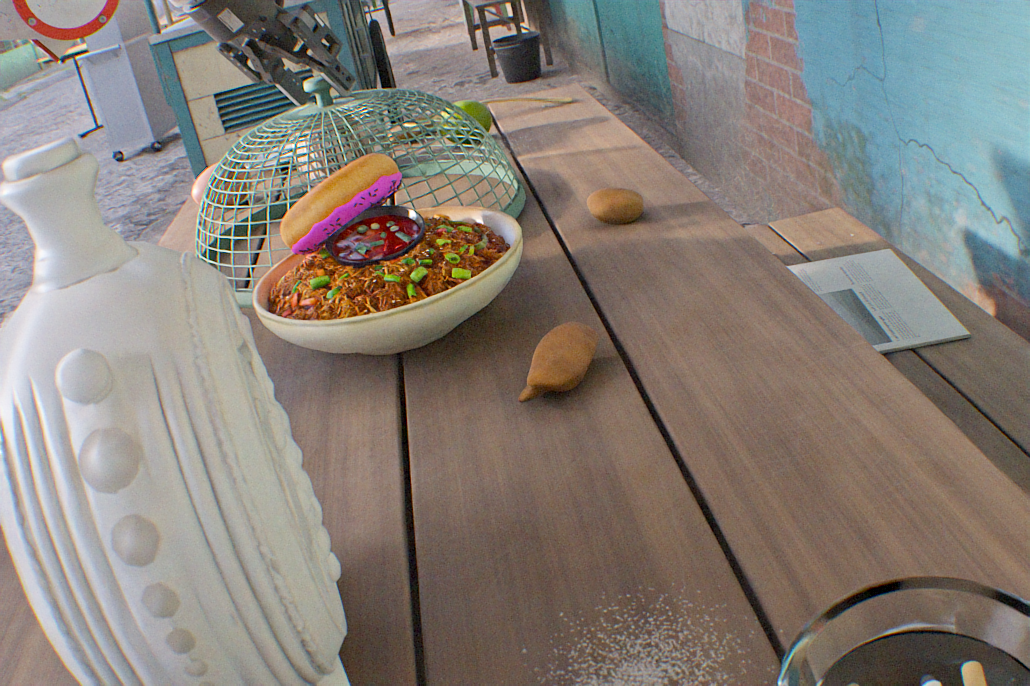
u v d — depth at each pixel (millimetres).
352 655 405
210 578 276
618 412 545
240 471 283
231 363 301
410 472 572
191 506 274
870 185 1890
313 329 608
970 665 310
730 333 604
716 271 693
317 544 358
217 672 287
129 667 278
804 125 2162
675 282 689
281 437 340
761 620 393
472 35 6659
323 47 815
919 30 1519
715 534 453
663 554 428
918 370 1055
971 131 1445
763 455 480
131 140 5713
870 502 428
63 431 270
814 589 386
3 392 280
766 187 2551
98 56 5454
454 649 398
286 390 655
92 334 283
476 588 432
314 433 592
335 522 500
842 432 483
